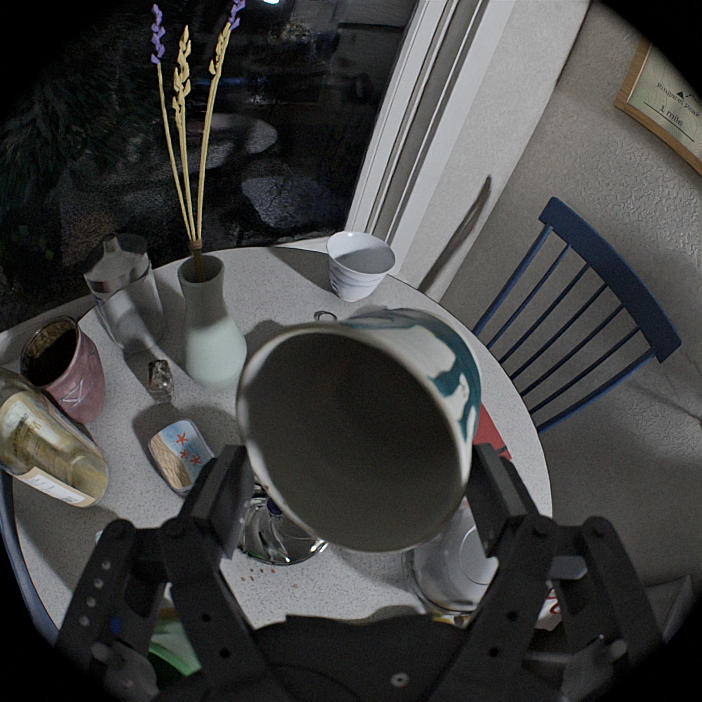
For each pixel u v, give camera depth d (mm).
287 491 115
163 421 274
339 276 379
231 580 208
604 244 520
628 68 288
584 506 774
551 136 580
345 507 117
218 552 76
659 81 233
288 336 91
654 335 451
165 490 237
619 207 509
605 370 666
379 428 168
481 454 98
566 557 59
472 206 781
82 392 204
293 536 205
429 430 162
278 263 444
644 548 548
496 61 399
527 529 66
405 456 149
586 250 563
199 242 213
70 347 237
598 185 534
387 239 732
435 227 783
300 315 397
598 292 565
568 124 523
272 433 121
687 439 451
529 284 815
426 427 164
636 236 497
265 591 210
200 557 59
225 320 260
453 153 589
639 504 586
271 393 118
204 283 213
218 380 287
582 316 695
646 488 568
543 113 563
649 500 555
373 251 421
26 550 131
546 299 780
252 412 113
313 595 218
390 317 112
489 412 380
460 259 983
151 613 53
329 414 152
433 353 94
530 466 345
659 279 475
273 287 414
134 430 259
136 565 58
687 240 377
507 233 822
